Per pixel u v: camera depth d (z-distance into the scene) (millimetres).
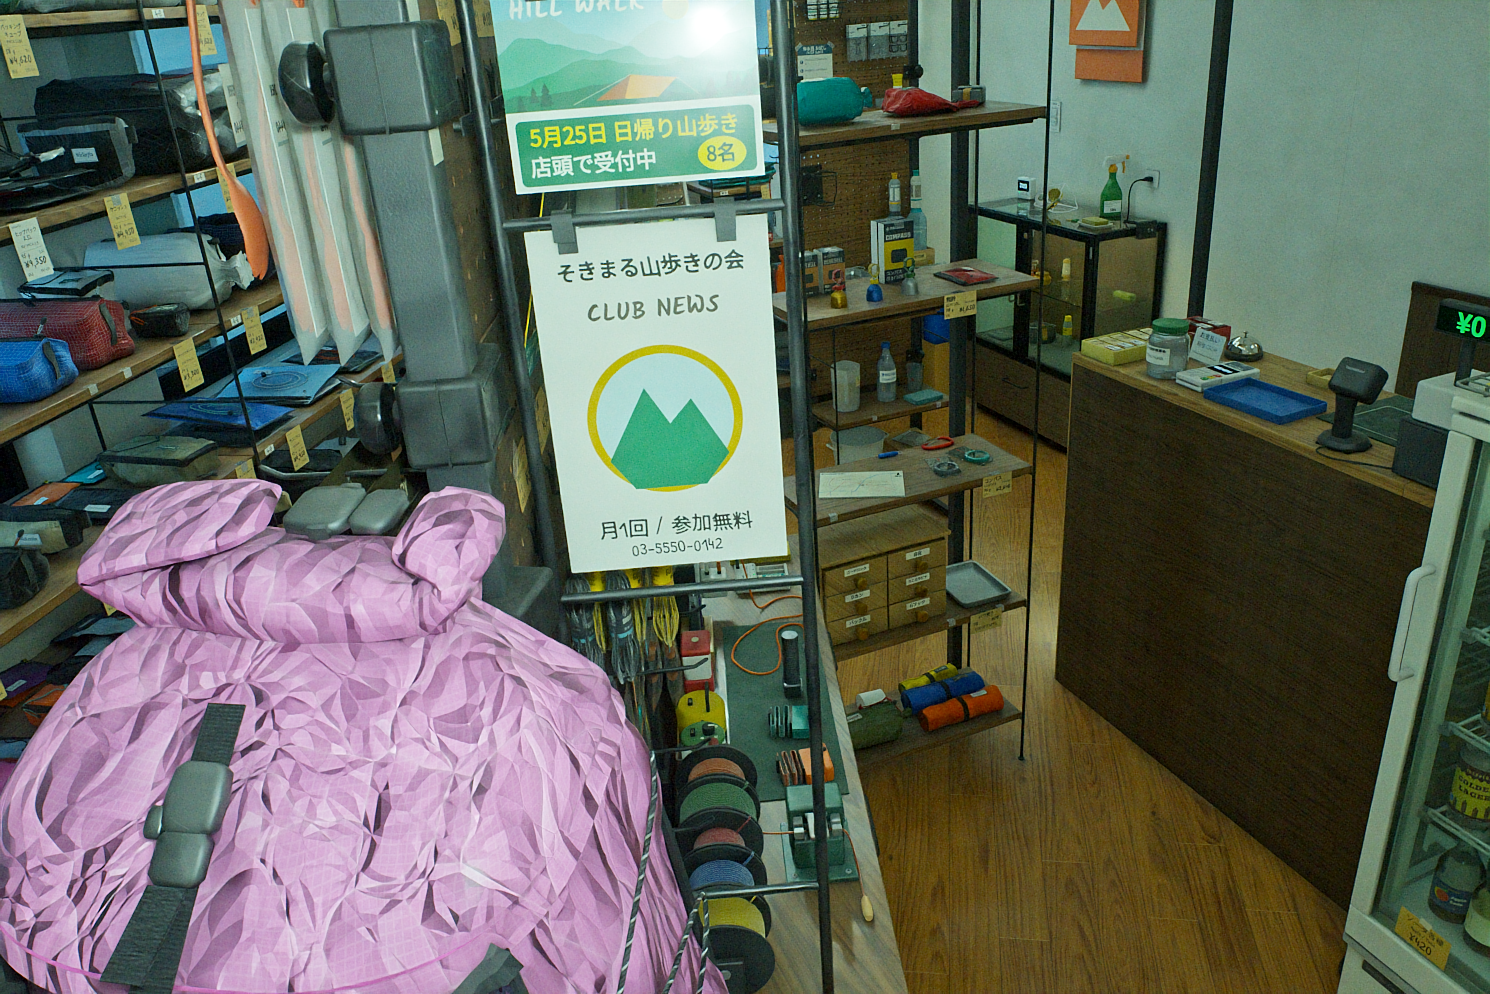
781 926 1339
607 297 574
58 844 406
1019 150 4848
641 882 457
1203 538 2434
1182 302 4150
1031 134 4748
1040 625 3360
